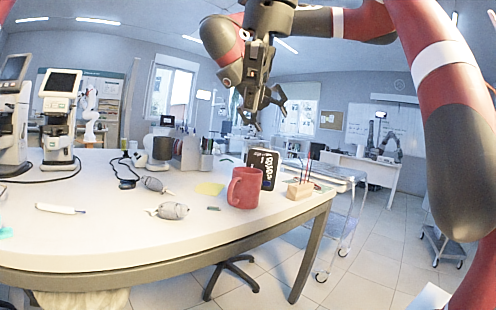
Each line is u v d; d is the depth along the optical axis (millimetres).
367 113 4304
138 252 236
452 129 96
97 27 2736
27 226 139
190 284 917
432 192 123
